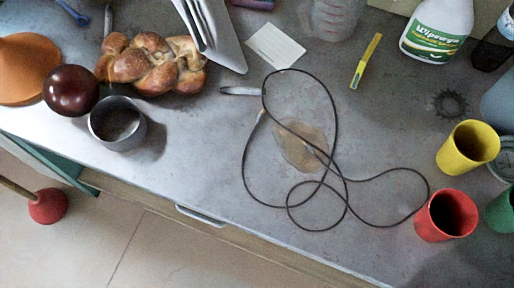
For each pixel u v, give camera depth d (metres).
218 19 0.834
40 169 1.497
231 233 1.312
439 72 0.857
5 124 0.816
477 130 0.730
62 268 1.466
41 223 1.506
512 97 0.730
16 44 0.800
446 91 0.838
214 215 0.748
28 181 1.586
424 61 0.864
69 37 0.892
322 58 0.871
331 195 0.761
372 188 0.765
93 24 0.905
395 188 0.765
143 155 0.791
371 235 0.733
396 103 0.831
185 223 1.324
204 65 0.846
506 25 0.743
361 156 0.789
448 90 0.839
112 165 0.783
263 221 0.743
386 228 0.735
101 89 0.844
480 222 0.742
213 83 0.849
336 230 0.737
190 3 0.789
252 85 0.847
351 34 0.893
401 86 0.845
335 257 0.720
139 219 1.530
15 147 1.253
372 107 0.828
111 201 1.556
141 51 0.799
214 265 1.469
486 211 0.737
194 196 0.761
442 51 0.820
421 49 0.835
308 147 0.784
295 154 0.790
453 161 0.723
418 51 0.843
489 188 0.765
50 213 1.485
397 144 0.798
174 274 1.458
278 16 0.911
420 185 0.767
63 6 0.903
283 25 0.902
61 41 0.888
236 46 0.842
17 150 1.294
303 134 0.805
